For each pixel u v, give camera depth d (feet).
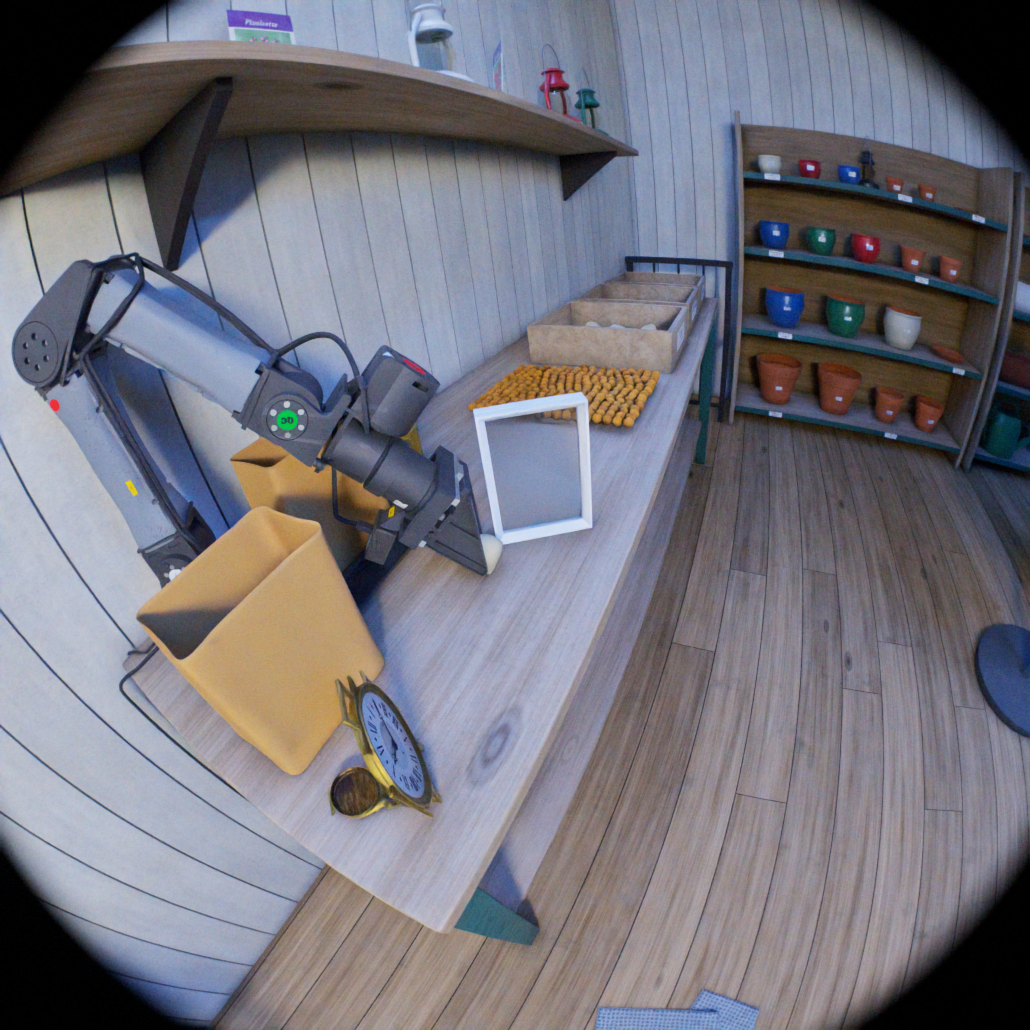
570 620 1.492
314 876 2.633
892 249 5.405
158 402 1.499
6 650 0.949
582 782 3.254
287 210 1.801
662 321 3.787
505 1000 1.898
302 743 1.095
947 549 4.479
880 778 2.658
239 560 1.176
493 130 2.606
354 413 1.275
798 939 1.873
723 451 6.972
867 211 5.270
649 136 6.222
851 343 5.856
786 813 2.692
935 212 4.584
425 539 1.471
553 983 1.982
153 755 1.565
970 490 5.324
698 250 7.170
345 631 1.220
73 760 1.170
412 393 1.302
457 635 1.491
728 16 4.167
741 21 4.140
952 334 5.562
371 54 1.809
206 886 1.745
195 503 1.753
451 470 1.530
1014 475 5.425
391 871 0.874
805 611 4.253
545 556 1.758
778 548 5.070
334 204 2.043
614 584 1.601
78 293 0.745
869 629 3.877
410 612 1.595
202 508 1.791
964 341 5.381
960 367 5.049
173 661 0.925
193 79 0.717
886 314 5.640
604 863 2.685
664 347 3.061
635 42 5.128
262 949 2.066
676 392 2.878
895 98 3.765
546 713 1.223
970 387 5.271
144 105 0.713
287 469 1.467
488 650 1.429
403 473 1.418
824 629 4.018
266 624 0.963
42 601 1.108
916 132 3.944
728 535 5.384
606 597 1.554
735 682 3.769
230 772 1.086
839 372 6.953
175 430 1.600
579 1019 1.741
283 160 1.665
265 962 1.998
